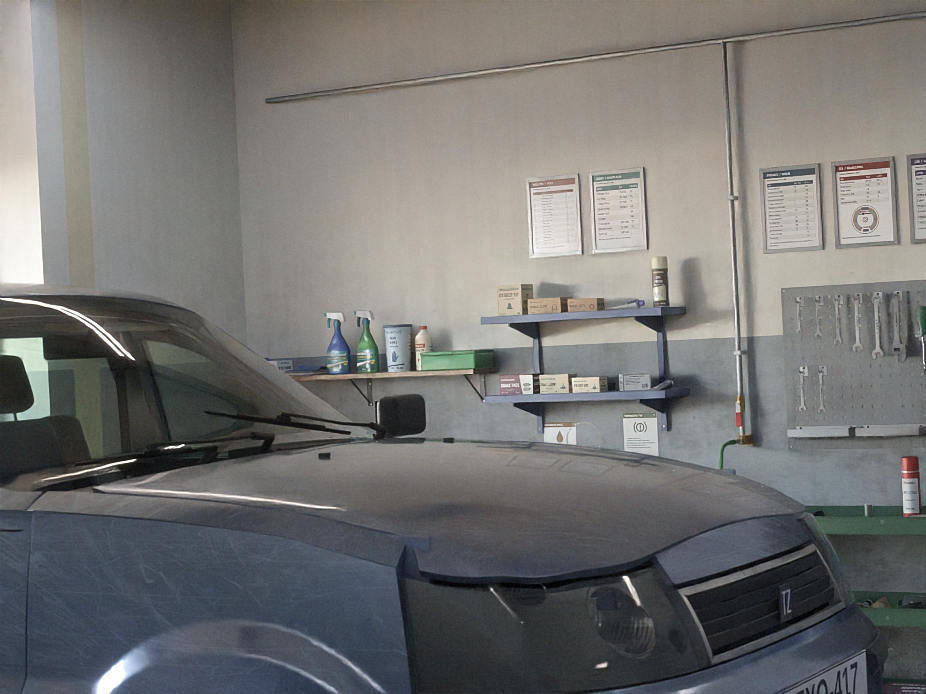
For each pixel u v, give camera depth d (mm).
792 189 7197
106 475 5549
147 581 3562
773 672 3593
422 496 3615
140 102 7966
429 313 8041
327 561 3383
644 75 7503
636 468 4163
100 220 7718
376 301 8176
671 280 7467
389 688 3311
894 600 6978
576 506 3662
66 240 7539
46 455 5363
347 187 8237
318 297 8330
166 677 3484
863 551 7096
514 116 7806
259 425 8513
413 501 3573
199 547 3515
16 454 5267
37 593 3694
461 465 3948
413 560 3363
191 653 3461
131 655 3560
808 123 7162
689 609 3475
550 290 7742
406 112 8073
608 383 7501
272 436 4365
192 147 8255
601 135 7606
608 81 7584
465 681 3286
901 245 6992
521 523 3499
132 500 3659
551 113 7719
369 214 8182
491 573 3298
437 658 3304
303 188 8356
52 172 7485
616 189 7573
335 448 4221
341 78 8238
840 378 7101
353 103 8210
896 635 7040
